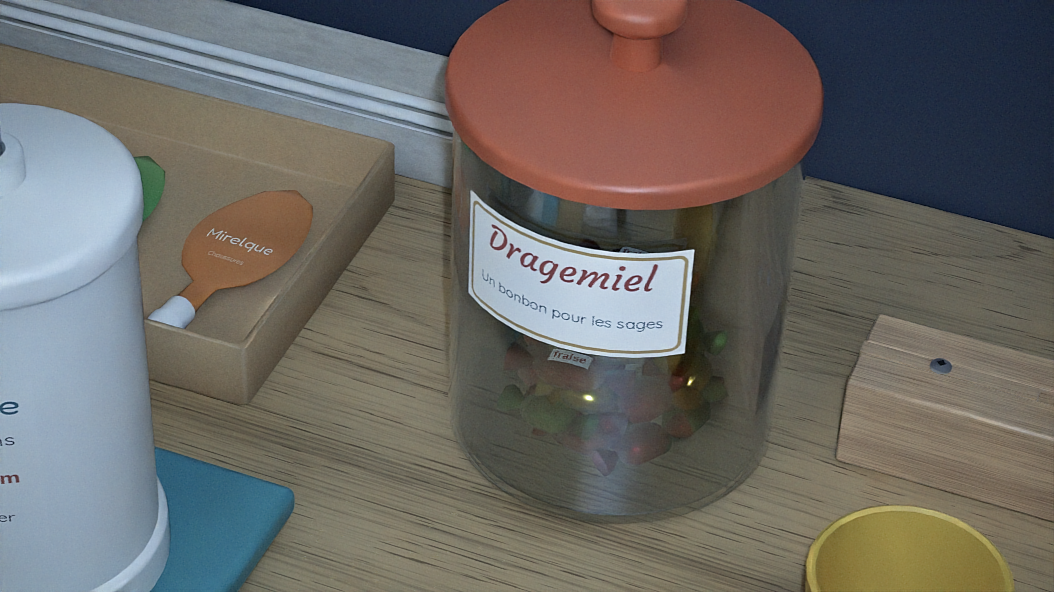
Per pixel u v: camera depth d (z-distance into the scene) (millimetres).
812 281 1022
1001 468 909
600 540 901
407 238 1036
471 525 905
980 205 1058
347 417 948
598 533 904
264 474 922
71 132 790
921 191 1066
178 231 1030
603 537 903
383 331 989
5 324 748
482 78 846
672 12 823
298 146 1055
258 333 941
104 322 772
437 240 1035
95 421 790
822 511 917
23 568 812
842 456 935
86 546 817
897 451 923
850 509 918
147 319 943
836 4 1027
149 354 952
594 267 827
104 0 1152
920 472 925
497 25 872
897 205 1065
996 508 921
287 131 1052
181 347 943
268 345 954
